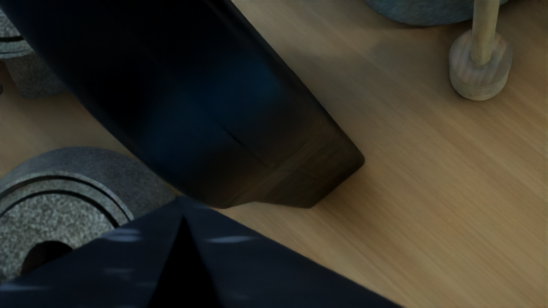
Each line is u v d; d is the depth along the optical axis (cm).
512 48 29.8
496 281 28.9
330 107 30.9
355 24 31.1
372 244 30.0
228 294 7.9
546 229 28.8
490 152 29.5
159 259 8.9
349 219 30.3
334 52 31.1
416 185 29.9
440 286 29.3
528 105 29.4
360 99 30.7
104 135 32.7
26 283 7.9
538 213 28.9
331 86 31.0
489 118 29.6
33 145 33.3
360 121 30.6
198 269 9.4
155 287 8.0
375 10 28.8
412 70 30.4
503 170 29.3
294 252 9.3
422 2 28.8
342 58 31.0
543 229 28.8
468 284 29.1
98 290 7.9
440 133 29.9
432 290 29.3
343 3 31.3
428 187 29.8
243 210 31.1
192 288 10.0
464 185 29.5
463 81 27.5
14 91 33.8
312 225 30.5
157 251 9.2
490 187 29.3
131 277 8.3
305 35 31.4
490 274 29.0
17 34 30.1
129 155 32.4
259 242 9.6
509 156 29.3
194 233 9.9
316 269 8.7
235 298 7.8
